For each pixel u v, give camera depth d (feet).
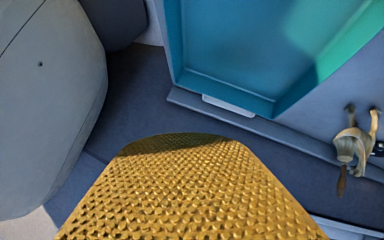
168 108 1.670
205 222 0.173
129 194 0.225
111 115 1.697
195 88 1.238
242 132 1.522
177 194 0.227
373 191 1.113
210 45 0.950
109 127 1.650
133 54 1.975
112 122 1.667
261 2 0.570
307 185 1.275
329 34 0.521
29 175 0.644
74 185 1.456
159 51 1.952
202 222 0.173
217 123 1.574
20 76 0.487
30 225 1.300
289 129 1.412
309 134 1.342
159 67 1.862
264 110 1.150
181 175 0.273
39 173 0.710
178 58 1.082
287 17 0.570
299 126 1.311
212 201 0.209
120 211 0.188
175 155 0.350
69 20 0.646
